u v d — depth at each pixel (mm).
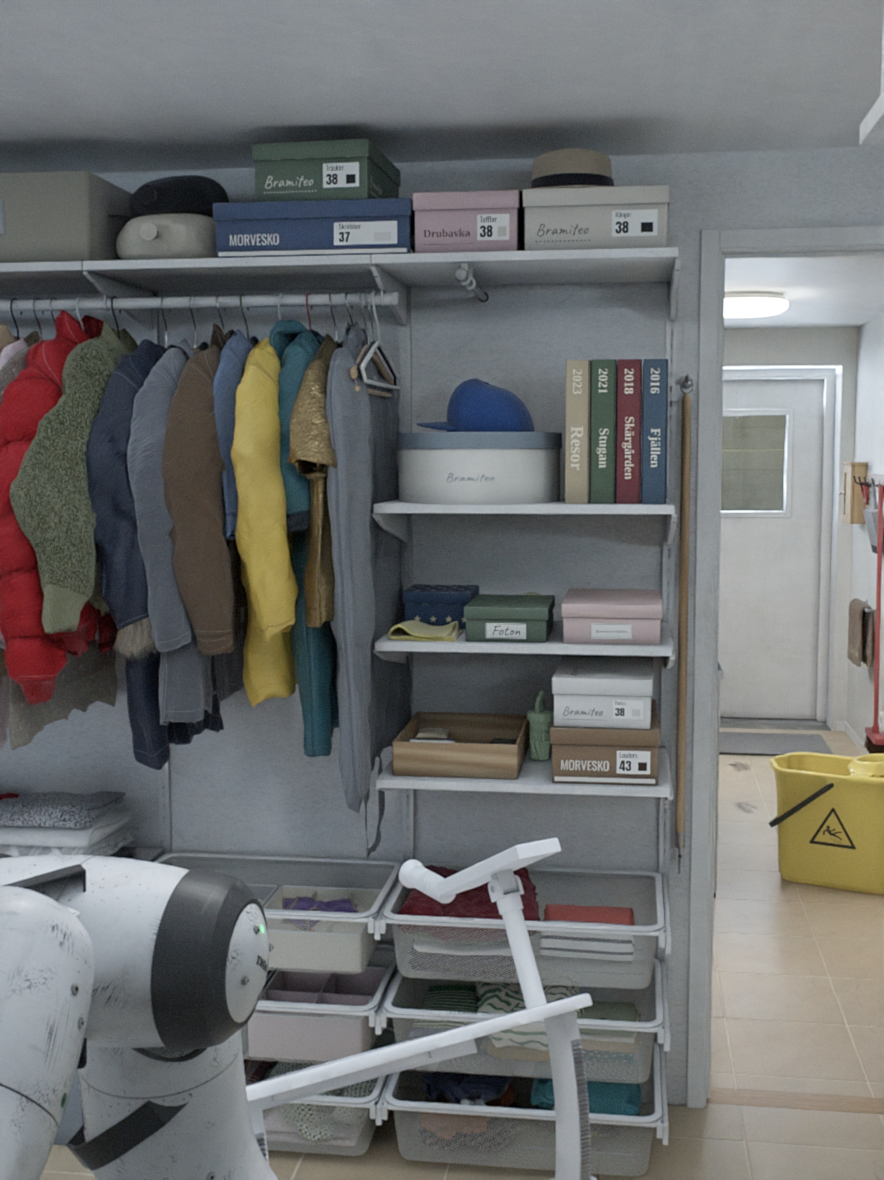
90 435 2609
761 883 4823
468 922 2787
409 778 2793
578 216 2627
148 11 1999
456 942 2857
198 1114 859
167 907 742
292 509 2657
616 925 2758
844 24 2069
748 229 2953
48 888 758
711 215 2972
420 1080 3279
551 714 2941
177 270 2772
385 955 3258
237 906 757
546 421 3070
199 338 3163
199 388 2621
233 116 2629
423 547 3140
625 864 3152
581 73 2335
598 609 2704
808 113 2618
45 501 2536
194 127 2718
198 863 3301
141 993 729
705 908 3124
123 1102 846
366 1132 2910
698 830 3107
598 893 3168
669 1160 2946
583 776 2739
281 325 2748
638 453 2680
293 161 2701
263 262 2704
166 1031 734
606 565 3085
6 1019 631
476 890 3051
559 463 2841
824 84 2410
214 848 3292
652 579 3073
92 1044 757
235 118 2645
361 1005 3045
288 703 3226
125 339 2958
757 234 2951
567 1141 1964
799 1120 3120
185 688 2676
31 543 2575
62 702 2936
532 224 2641
